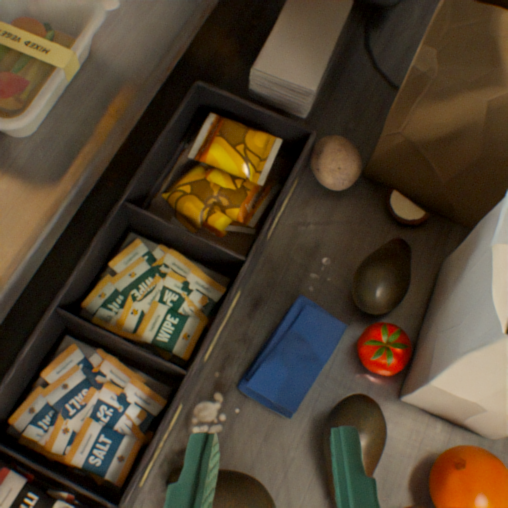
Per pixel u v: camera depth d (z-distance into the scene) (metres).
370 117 0.833
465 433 0.676
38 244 0.566
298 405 0.655
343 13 0.824
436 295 0.694
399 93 0.642
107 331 0.676
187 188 0.736
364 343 0.668
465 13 0.524
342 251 0.751
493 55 0.550
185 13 0.685
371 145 0.816
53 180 0.590
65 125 0.615
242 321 0.707
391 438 0.668
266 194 0.752
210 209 0.732
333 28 0.813
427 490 0.650
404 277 0.677
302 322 0.689
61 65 0.568
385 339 0.667
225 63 0.851
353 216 0.772
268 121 0.751
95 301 0.674
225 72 0.845
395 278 0.667
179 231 0.675
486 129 0.634
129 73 0.646
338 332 0.689
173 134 0.742
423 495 0.647
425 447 0.667
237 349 0.694
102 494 0.618
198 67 0.845
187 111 0.754
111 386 0.633
